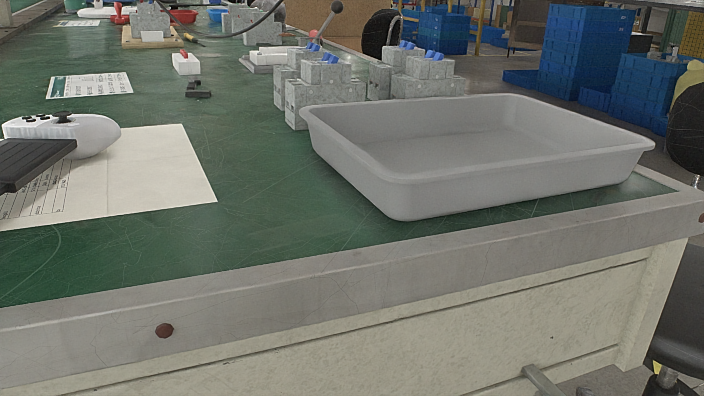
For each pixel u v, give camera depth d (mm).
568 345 434
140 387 283
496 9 9800
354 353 337
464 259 321
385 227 339
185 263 288
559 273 385
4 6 1166
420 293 318
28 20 1342
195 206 356
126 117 552
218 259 293
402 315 338
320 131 408
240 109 600
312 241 318
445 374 383
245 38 1082
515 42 6114
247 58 886
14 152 372
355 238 323
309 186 397
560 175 382
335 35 2229
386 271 300
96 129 422
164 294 257
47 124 405
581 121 475
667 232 400
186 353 284
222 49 1024
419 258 306
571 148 485
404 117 506
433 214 347
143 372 278
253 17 1066
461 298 353
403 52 635
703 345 626
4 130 400
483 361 395
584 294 412
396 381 365
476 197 356
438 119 523
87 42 1064
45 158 363
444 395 393
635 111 3522
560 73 4182
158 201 360
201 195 373
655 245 421
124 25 1376
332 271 285
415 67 570
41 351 237
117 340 250
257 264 290
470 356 386
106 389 275
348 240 321
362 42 1713
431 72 568
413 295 316
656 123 3348
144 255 294
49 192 366
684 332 646
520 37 6070
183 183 391
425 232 335
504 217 360
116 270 278
